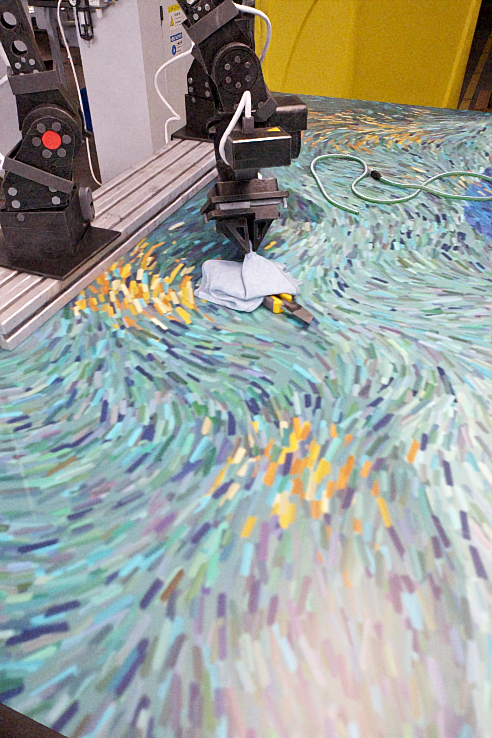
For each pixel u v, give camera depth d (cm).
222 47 66.6
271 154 62.4
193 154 108.0
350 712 37.4
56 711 37.6
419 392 61.6
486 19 719.5
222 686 38.7
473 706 37.6
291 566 45.6
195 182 103.6
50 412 59.6
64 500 50.9
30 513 49.8
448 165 113.6
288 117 72.2
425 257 84.6
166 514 49.6
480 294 76.6
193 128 116.7
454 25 243.3
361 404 60.2
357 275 80.8
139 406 60.2
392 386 62.4
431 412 59.2
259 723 37.0
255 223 73.8
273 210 73.5
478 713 37.3
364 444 55.8
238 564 45.8
